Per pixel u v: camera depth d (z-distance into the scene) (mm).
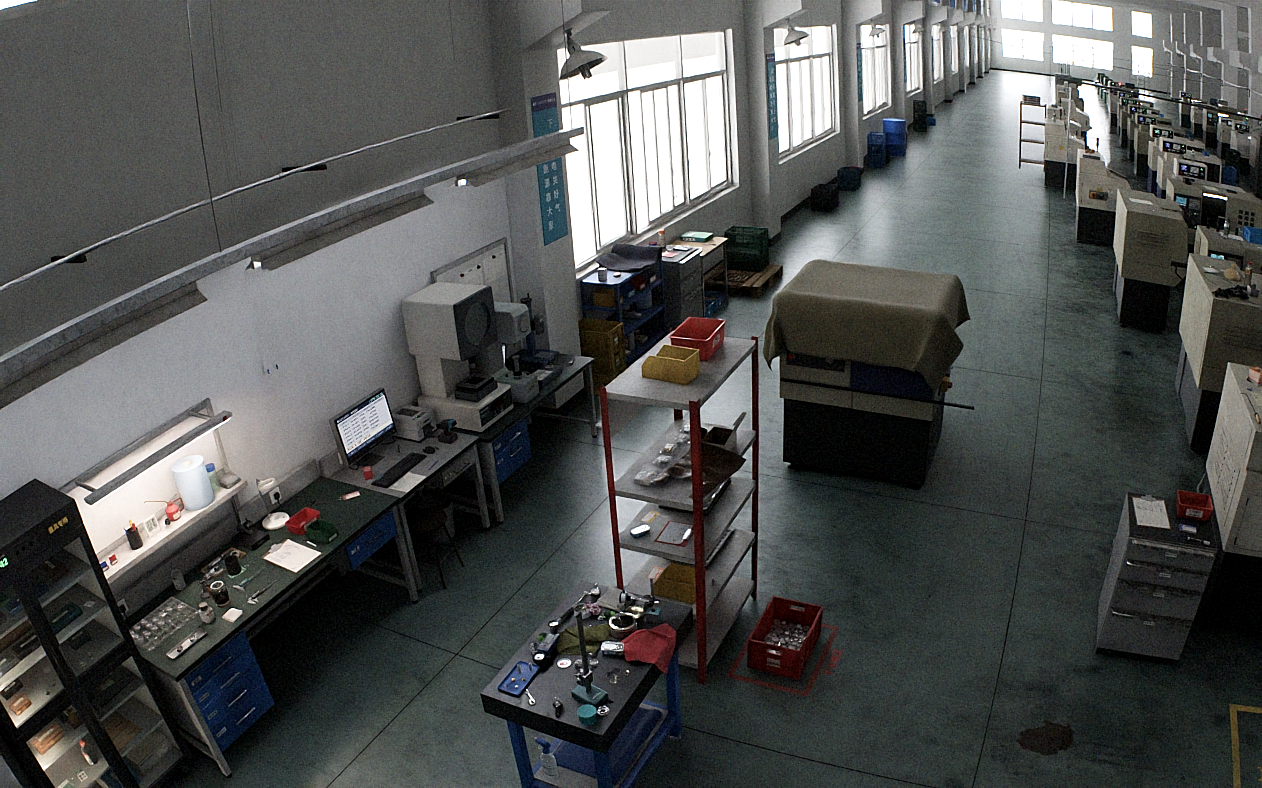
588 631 3932
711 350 4473
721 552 5052
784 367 6422
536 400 6559
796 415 6609
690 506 4261
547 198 7075
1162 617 4225
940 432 6968
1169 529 4145
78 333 2832
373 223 4227
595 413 7449
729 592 5286
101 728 3557
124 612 4137
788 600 5046
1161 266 8595
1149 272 8701
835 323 5990
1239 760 3567
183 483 4371
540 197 6980
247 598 4359
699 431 4068
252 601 4329
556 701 3503
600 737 3378
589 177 8415
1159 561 4114
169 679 3983
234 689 4172
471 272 6741
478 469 6108
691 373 4225
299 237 3848
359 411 5599
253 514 5032
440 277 6407
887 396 6107
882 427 6318
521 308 6305
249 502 5007
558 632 3880
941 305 5803
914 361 5806
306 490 5388
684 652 4824
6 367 2544
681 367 4166
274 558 4693
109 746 3619
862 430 6406
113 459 4034
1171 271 8553
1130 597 4285
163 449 4058
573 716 3471
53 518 3283
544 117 6816
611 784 3676
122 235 3571
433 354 5999
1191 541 4022
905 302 5933
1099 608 4786
